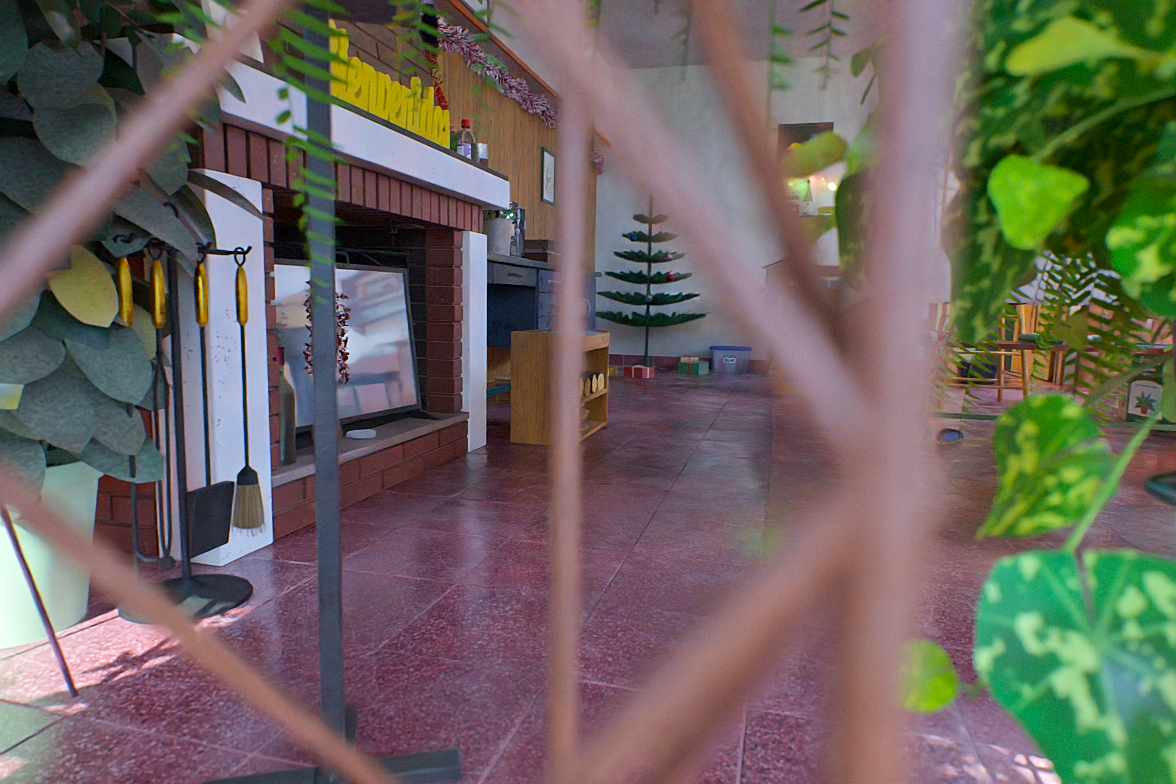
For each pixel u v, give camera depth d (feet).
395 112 7.319
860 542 0.226
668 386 17.195
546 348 9.725
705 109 21.352
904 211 0.210
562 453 0.645
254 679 0.469
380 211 7.163
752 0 16.702
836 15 1.801
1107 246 1.384
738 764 3.106
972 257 1.578
